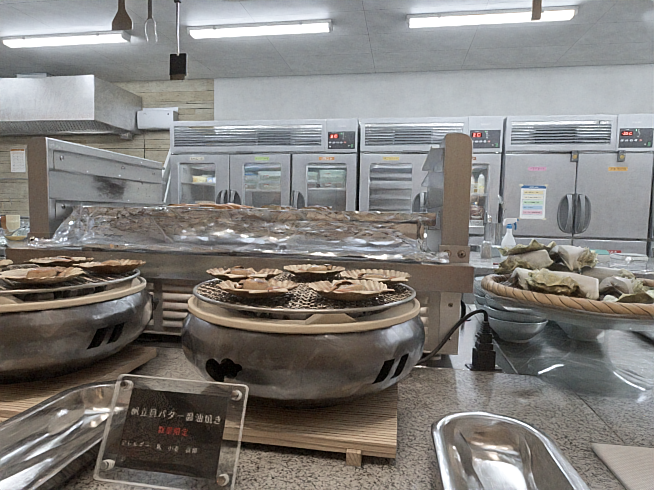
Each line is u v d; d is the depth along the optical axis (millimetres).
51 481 404
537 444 475
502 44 4001
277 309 478
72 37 3949
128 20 1709
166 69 4905
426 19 3431
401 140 4212
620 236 3814
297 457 487
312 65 4674
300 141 4248
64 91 4609
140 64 4755
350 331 482
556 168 3860
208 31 3734
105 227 992
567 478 401
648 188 3749
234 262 835
